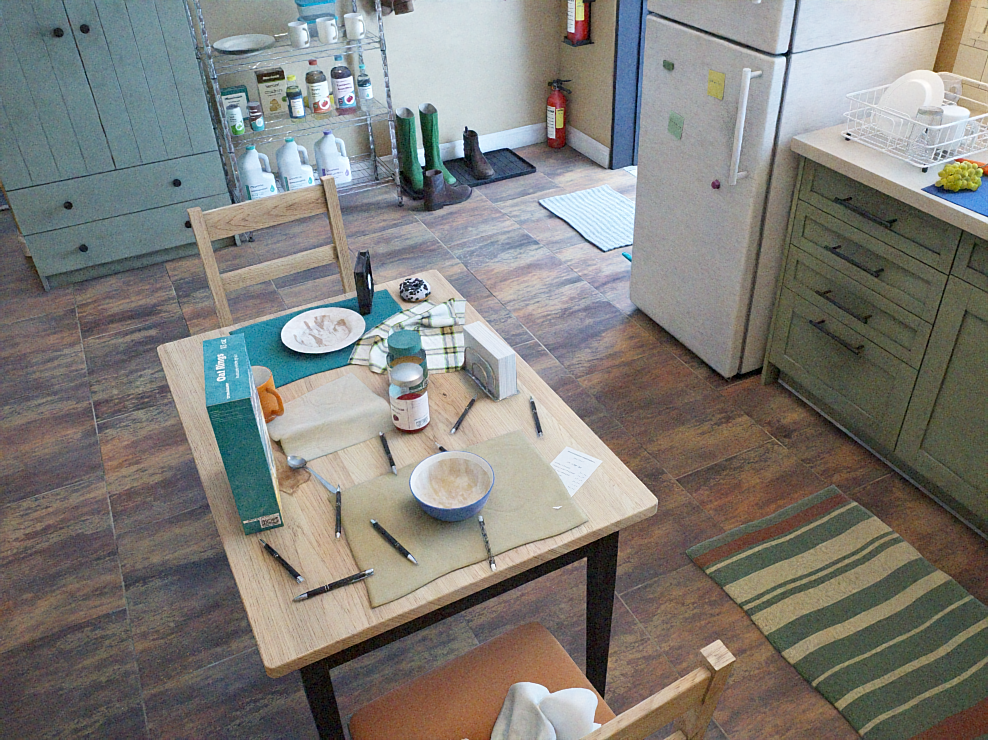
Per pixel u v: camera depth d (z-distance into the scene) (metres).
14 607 2.323
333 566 1.427
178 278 3.794
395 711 1.513
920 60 2.592
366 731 1.489
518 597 2.288
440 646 2.170
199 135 3.668
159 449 2.842
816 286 2.632
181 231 3.849
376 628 1.334
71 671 2.150
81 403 3.066
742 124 2.449
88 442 2.885
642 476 2.651
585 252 3.853
